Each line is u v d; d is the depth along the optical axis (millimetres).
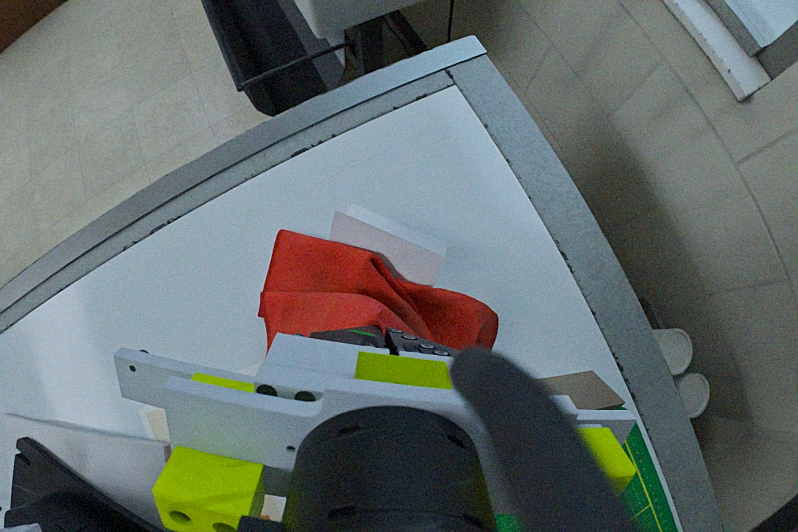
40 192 1320
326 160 341
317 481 81
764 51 361
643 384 299
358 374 107
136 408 299
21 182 1333
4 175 1343
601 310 312
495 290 319
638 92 579
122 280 321
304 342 136
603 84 651
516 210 332
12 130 1390
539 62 797
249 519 77
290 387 111
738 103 401
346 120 347
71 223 1291
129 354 122
